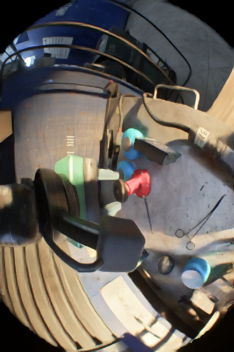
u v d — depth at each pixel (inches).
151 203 11.93
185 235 7.93
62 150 15.81
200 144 5.16
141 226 14.26
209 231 5.67
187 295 6.27
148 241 13.28
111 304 6.05
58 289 6.00
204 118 5.06
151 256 13.01
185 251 7.92
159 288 11.36
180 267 8.31
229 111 5.00
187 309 4.20
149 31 20.74
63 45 4.22
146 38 25.82
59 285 6.55
